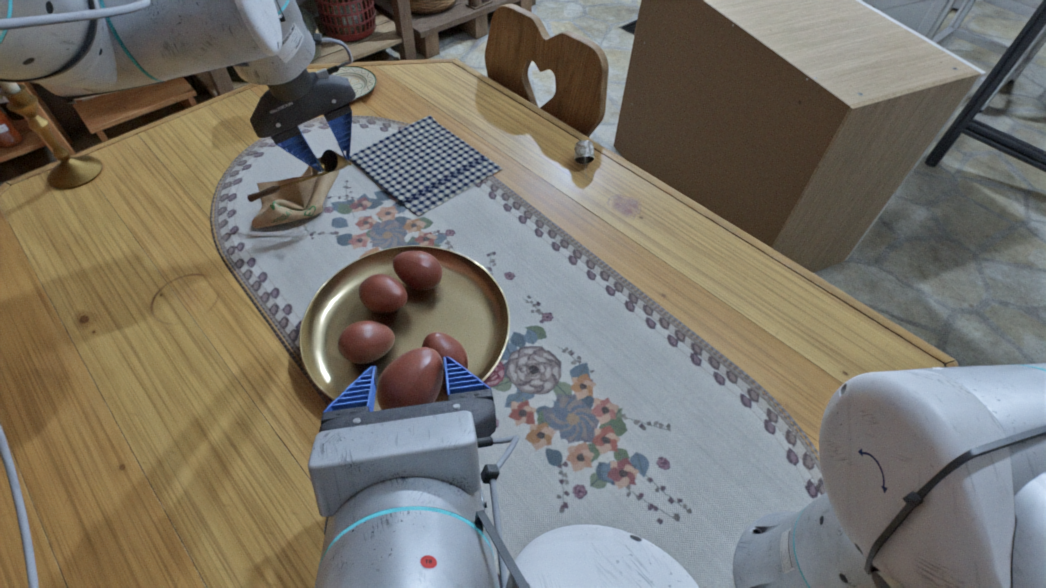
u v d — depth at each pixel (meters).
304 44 0.629
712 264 0.908
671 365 0.786
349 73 1.230
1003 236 2.041
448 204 0.984
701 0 1.603
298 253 0.906
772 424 0.732
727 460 0.700
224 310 0.835
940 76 1.361
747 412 0.742
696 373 0.778
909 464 0.285
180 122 1.126
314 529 0.642
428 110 1.164
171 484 0.672
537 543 0.283
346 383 0.756
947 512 0.264
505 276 0.883
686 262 0.910
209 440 0.707
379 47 2.525
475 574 0.264
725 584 0.612
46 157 2.236
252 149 1.072
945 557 0.264
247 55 0.507
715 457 0.702
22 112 0.900
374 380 0.513
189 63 0.497
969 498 0.258
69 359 0.778
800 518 0.532
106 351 0.787
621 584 0.260
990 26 3.076
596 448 0.708
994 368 0.314
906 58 1.413
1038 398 0.283
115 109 2.072
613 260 0.910
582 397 0.752
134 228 0.938
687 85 1.777
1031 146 2.017
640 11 1.883
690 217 0.976
